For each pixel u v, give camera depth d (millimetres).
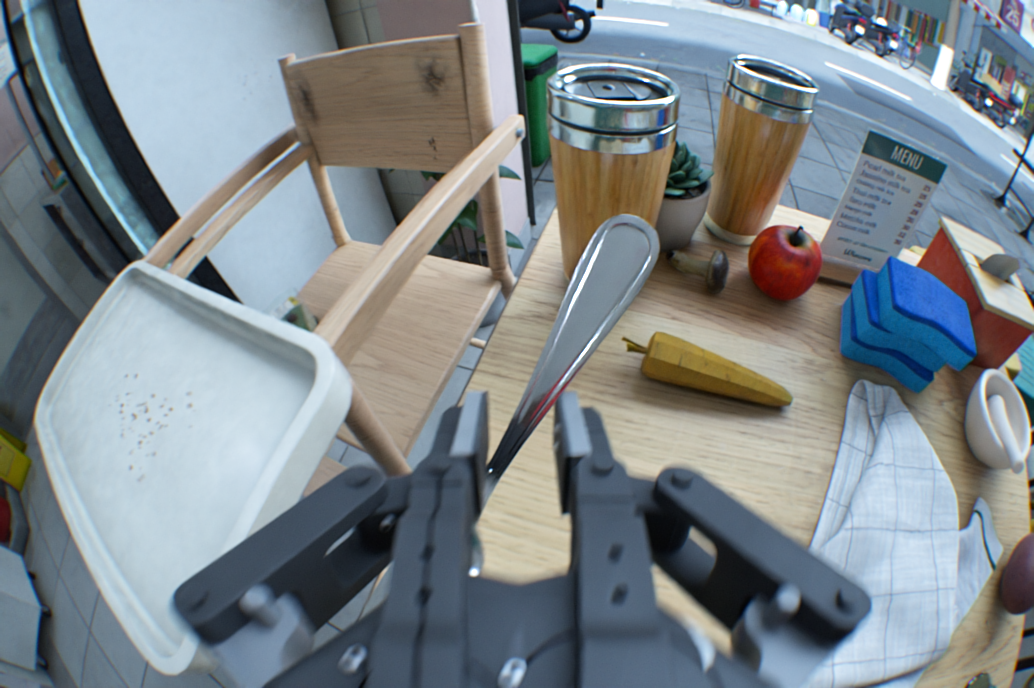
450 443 109
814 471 232
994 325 205
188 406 249
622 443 263
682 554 86
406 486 91
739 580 64
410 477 95
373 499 81
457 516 71
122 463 217
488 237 554
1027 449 146
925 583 147
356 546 88
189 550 181
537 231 1500
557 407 124
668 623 53
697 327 314
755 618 55
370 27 760
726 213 348
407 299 602
